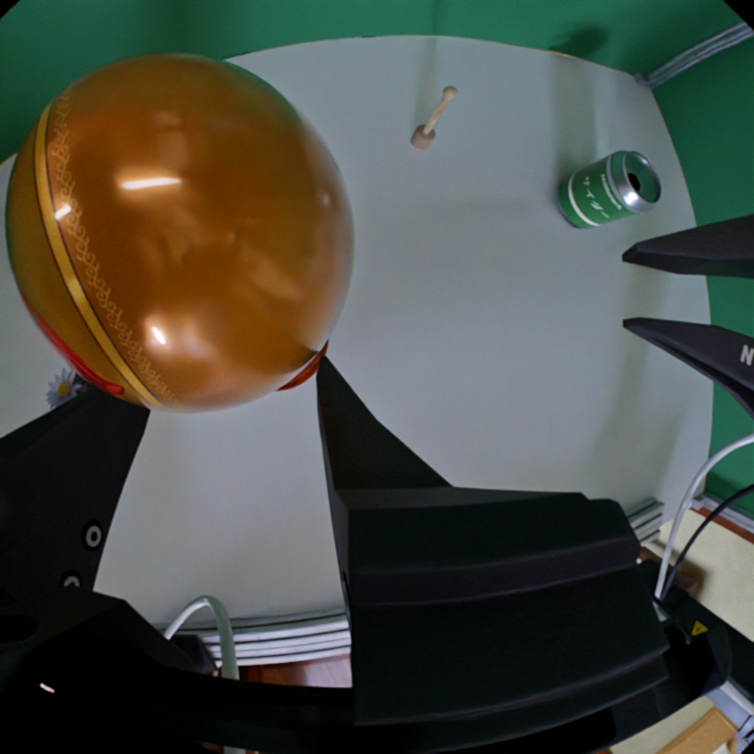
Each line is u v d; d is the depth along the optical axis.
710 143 0.309
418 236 0.363
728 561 0.579
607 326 0.404
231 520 0.382
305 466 0.383
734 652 0.147
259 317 0.052
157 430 0.358
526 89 0.349
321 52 0.317
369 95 0.333
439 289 0.374
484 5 0.259
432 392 0.388
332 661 1.278
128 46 0.216
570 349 0.401
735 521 0.383
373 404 0.382
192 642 0.361
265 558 0.393
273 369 0.065
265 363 0.062
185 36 0.240
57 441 0.063
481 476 0.409
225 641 0.118
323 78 0.323
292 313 0.057
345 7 0.258
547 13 0.257
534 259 0.381
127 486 0.362
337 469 0.056
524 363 0.396
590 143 0.368
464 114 0.348
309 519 0.392
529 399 0.403
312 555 0.399
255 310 0.051
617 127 0.369
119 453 0.085
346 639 0.389
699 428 0.455
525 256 0.379
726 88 0.222
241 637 0.373
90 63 0.210
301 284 0.055
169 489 0.369
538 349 0.396
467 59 0.336
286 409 0.372
